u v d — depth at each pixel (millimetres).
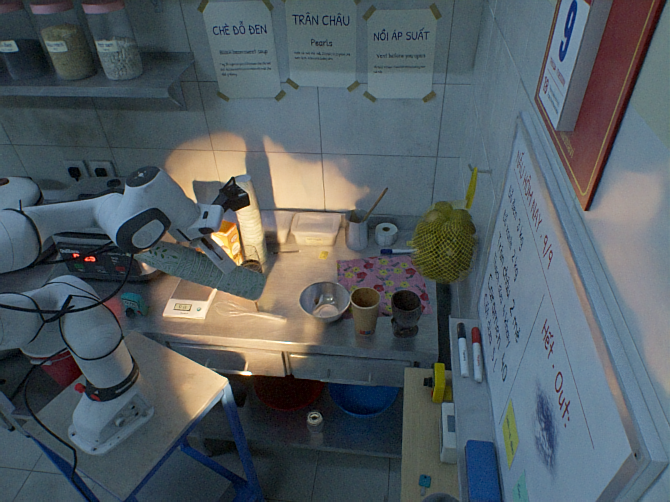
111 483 1134
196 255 1173
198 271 1169
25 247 853
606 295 462
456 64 1474
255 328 1519
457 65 1476
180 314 1558
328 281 1571
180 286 1639
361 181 1786
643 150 407
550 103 587
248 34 1494
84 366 1108
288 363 1552
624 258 430
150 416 1256
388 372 1483
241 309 1584
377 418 1990
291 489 1983
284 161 1773
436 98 1550
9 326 932
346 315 1544
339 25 1443
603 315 450
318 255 1778
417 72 1502
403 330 1472
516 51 906
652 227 386
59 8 1339
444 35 1427
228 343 1512
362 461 2062
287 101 1621
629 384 393
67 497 1994
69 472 1416
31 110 1771
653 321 376
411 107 1580
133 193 966
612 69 464
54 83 1443
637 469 356
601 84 488
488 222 1085
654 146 390
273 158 1771
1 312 926
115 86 1405
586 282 484
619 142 453
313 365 1509
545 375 589
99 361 1088
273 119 1670
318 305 1579
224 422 2003
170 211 1014
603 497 408
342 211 1884
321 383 2058
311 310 1558
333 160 1744
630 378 397
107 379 1153
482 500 738
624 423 379
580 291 484
